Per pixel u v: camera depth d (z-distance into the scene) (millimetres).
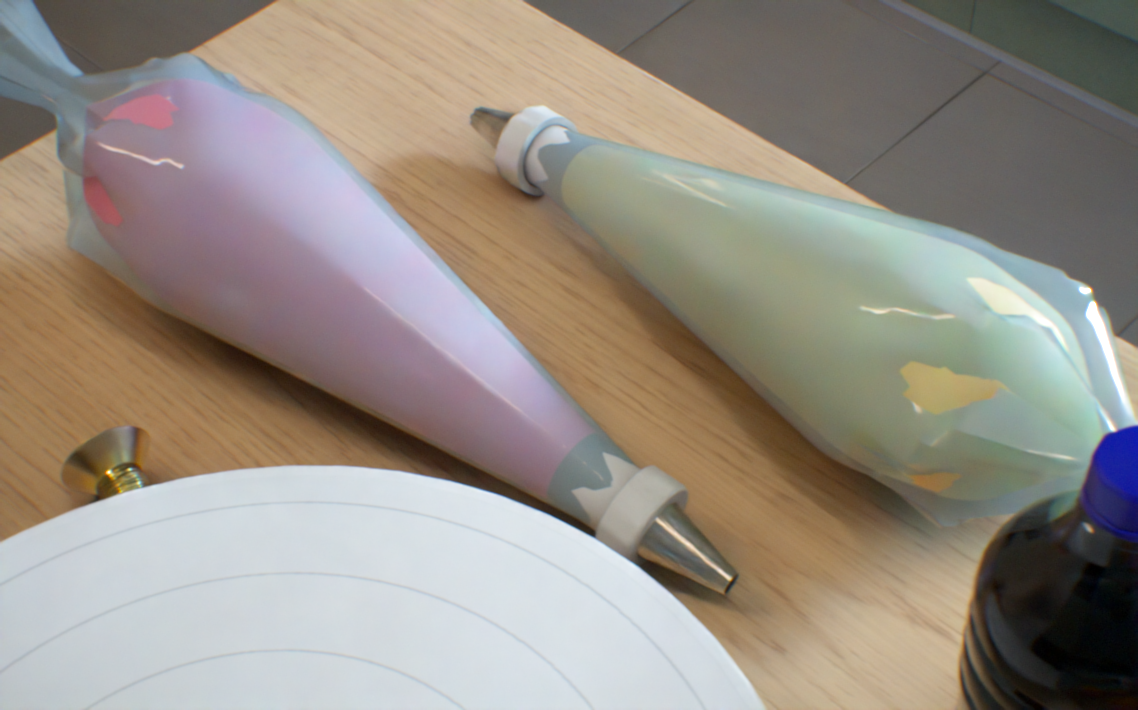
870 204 735
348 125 775
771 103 2148
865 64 2189
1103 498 431
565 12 2271
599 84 788
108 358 691
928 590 612
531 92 786
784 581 616
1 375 687
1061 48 2117
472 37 811
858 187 2050
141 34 2261
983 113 2125
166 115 656
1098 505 434
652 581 528
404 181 751
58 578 535
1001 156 2077
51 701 508
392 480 555
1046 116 2118
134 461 633
